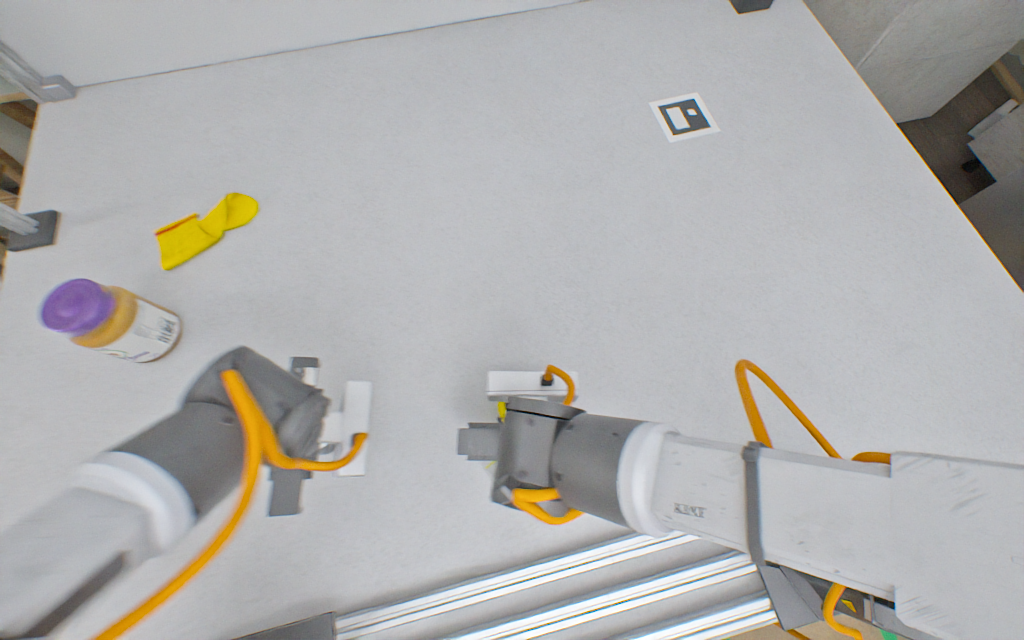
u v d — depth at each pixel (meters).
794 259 0.601
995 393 0.531
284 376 0.279
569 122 0.696
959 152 1.745
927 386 0.534
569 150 0.675
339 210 0.635
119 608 0.452
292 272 0.597
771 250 0.607
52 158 0.674
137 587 0.458
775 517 0.162
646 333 0.562
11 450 0.511
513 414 0.275
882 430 0.515
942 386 0.534
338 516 0.483
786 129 0.689
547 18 0.789
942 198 0.638
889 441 0.510
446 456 0.506
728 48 0.758
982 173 1.706
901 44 1.264
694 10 0.795
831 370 0.542
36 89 0.692
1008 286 0.584
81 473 0.186
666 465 0.202
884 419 0.520
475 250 0.609
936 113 1.823
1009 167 1.505
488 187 0.649
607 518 0.219
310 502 0.489
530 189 0.648
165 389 0.537
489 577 0.444
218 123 0.699
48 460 0.507
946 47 1.321
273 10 0.696
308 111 0.708
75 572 0.159
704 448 0.193
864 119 0.695
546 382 0.385
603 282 0.589
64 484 0.497
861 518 0.145
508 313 0.573
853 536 0.144
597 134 0.687
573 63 0.746
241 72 0.742
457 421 0.521
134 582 0.460
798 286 0.586
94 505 0.181
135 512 0.183
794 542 0.155
